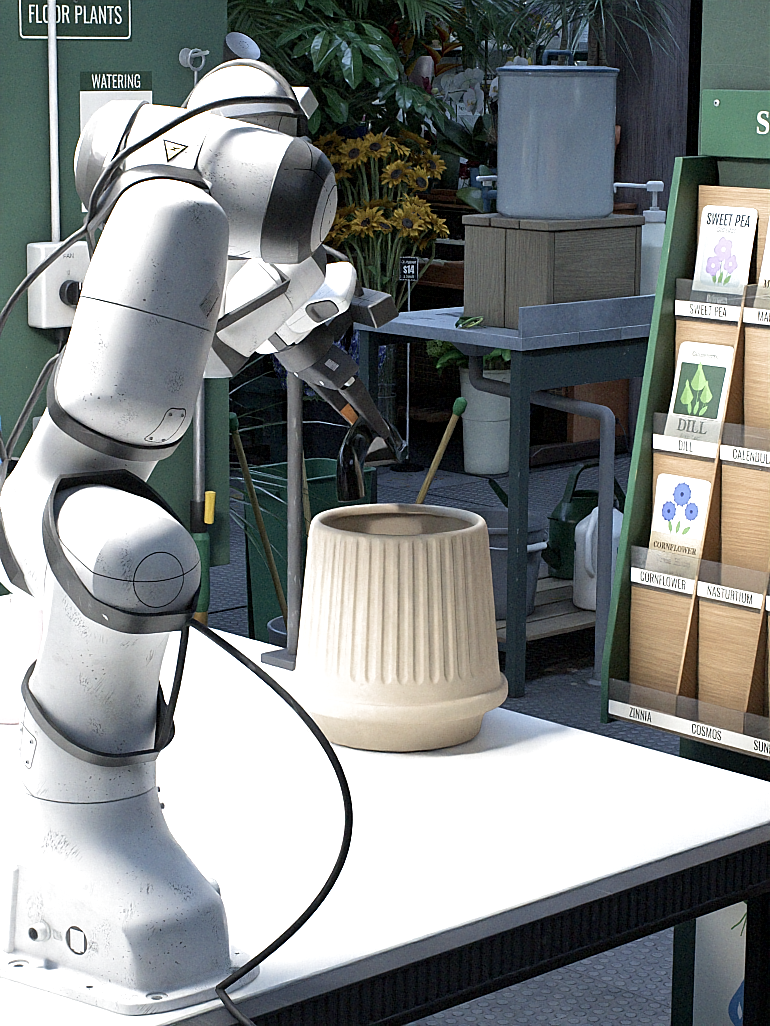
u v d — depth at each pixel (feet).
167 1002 6.201
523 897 7.051
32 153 11.439
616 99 29.950
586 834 7.618
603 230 19.074
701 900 7.422
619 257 19.246
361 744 8.489
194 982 6.309
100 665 6.245
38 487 6.389
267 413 33.659
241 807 7.860
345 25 29.118
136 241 6.255
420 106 29.211
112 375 6.242
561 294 18.854
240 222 6.521
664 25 28.730
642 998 13.121
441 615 8.370
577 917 7.027
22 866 6.430
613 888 7.161
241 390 29.290
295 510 9.543
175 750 8.486
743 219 8.979
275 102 6.710
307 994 6.347
